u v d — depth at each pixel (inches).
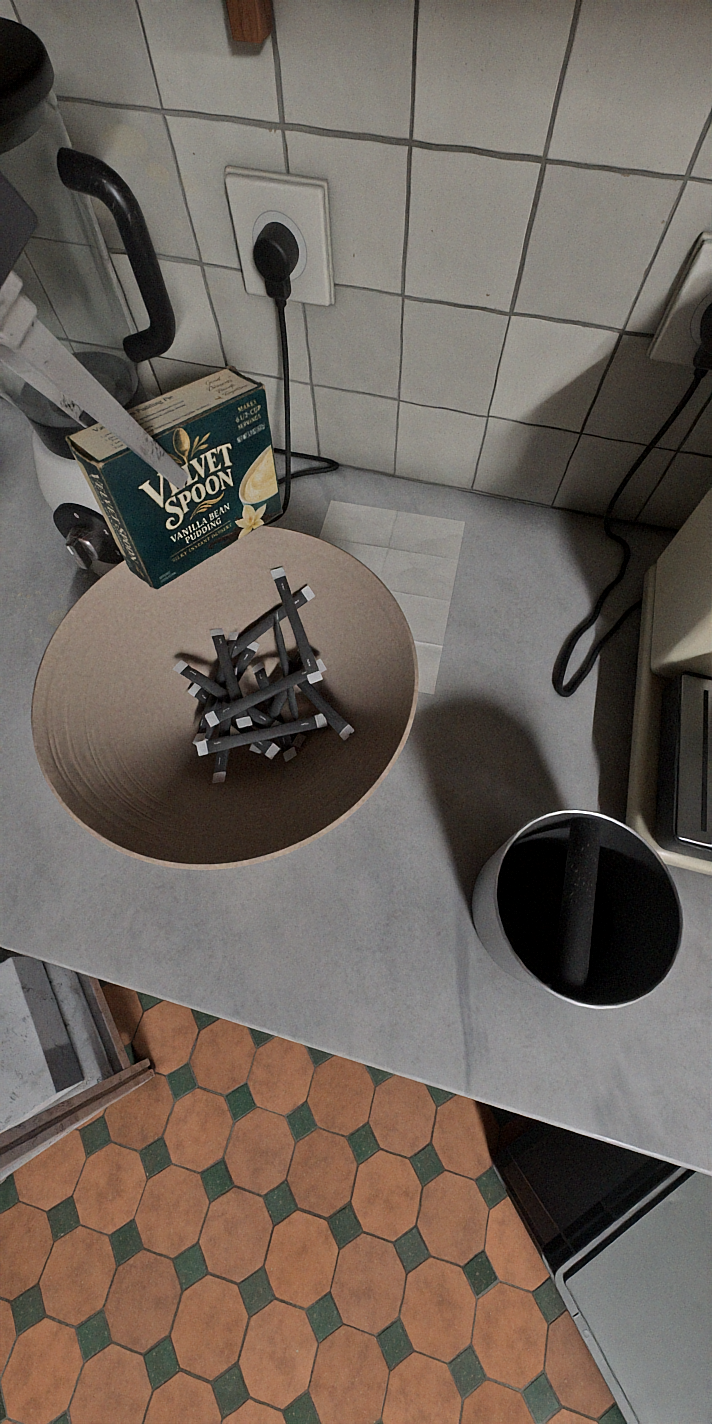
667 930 14.18
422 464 25.08
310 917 17.83
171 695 18.81
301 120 15.44
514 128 14.44
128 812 15.09
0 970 40.17
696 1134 15.43
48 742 15.28
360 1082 45.52
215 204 17.88
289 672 18.27
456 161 15.34
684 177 14.42
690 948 17.44
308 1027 16.52
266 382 23.38
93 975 17.14
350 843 18.82
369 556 24.03
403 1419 37.44
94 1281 40.37
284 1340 39.06
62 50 15.45
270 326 21.10
